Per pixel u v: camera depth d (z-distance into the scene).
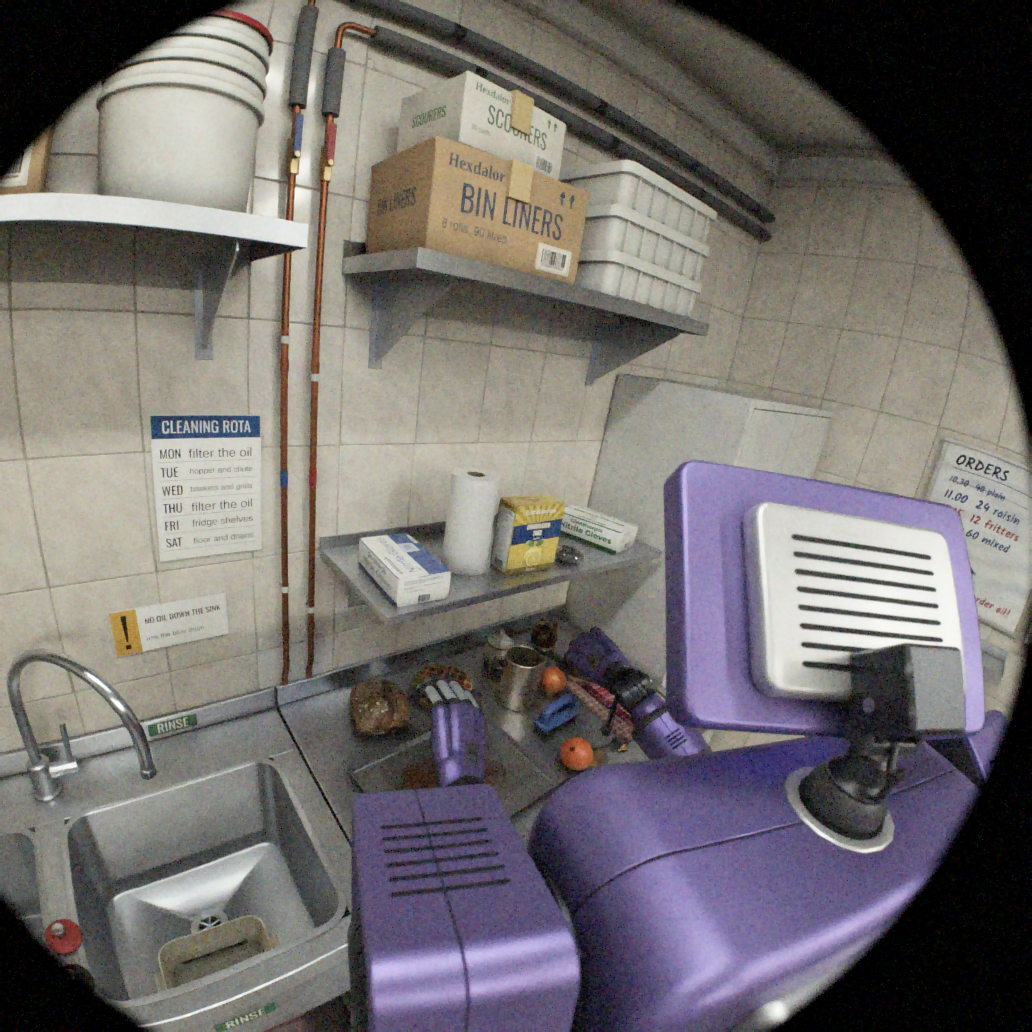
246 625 1.174
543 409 1.468
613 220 0.997
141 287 0.810
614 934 0.316
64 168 0.667
